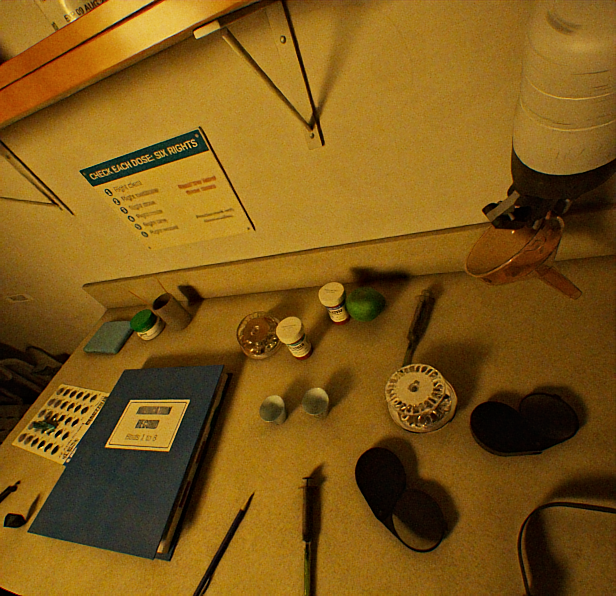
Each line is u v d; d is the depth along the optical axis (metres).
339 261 0.638
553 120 0.175
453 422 0.428
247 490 0.455
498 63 0.374
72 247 0.785
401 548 0.356
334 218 0.584
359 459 0.419
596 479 0.342
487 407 0.412
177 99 0.468
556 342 0.456
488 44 0.362
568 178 0.218
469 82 0.393
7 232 0.784
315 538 0.389
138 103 0.483
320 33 0.381
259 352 0.618
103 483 0.499
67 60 0.241
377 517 0.369
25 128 0.550
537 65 0.154
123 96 0.479
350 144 0.476
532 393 0.409
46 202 0.680
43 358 1.465
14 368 1.667
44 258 0.843
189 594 0.392
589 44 0.133
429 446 0.417
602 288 0.489
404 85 0.407
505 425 0.391
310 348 0.577
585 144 0.183
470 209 0.524
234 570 0.393
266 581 0.375
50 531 0.472
